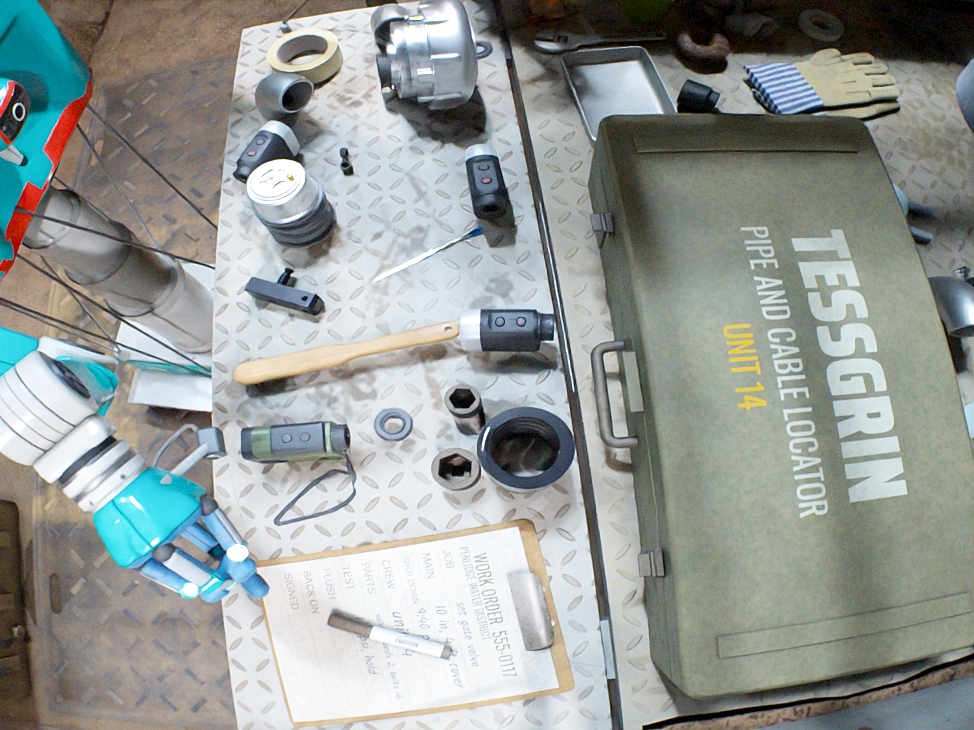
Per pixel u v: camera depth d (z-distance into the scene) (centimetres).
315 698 64.6
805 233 62.2
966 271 72.9
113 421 164.5
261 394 75.9
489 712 63.9
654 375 58.7
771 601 52.0
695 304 60.5
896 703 58.3
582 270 78.3
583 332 76.1
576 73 87.6
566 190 81.9
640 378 62.4
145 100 198.9
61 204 85.3
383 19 80.5
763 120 66.7
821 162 64.8
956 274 73.9
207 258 177.5
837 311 59.5
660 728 62.0
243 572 42.7
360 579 68.5
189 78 200.7
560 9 89.1
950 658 61.5
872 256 61.1
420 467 72.4
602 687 64.0
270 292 76.3
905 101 84.8
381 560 69.0
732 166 65.0
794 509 54.3
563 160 83.4
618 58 87.5
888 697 60.6
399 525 70.6
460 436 73.2
